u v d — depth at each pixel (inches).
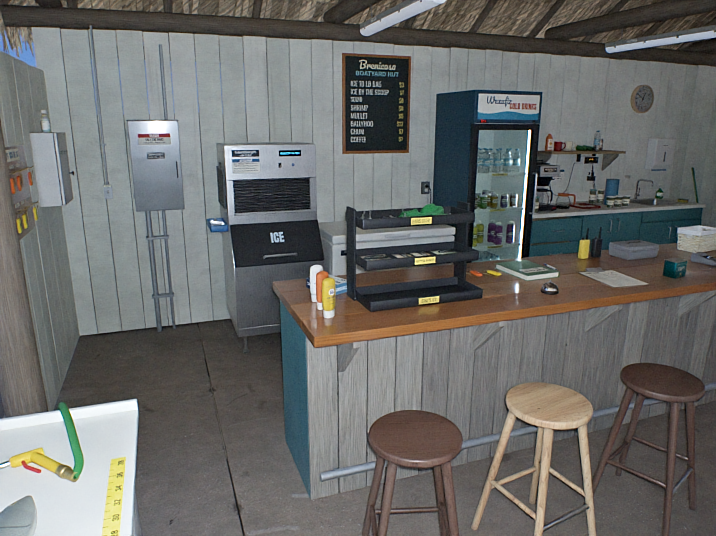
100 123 159.14
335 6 173.58
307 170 160.05
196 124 169.33
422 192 200.94
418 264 93.48
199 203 175.63
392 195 198.63
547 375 110.88
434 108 195.85
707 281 108.66
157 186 165.44
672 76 230.43
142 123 159.61
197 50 164.09
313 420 94.23
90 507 44.89
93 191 163.76
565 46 213.02
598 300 97.83
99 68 156.20
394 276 112.07
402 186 199.13
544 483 77.80
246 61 169.77
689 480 93.54
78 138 158.79
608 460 92.71
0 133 85.51
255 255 154.10
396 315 89.04
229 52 167.39
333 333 81.30
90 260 168.30
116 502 45.53
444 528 84.71
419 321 86.33
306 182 161.94
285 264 157.91
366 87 184.35
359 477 100.73
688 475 90.96
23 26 152.63
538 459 92.15
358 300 95.47
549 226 197.21
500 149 186.01
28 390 94.46
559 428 75.95
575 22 202.14
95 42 154.20
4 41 168.68
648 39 172.14
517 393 84.29
